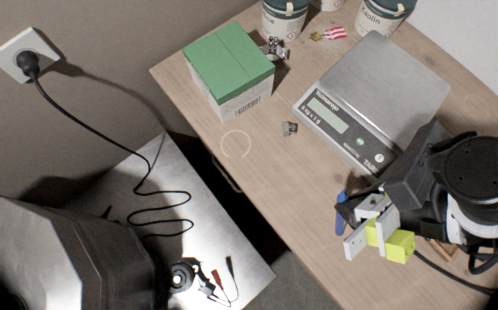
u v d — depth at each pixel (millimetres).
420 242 461
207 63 489
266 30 646
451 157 209
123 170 857
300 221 481
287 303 1113
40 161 609
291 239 468
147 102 747
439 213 247
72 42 463
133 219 790
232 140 549
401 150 473
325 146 544
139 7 512
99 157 773
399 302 418
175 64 632
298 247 462
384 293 426
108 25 492
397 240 259
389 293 425
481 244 224
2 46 370
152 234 767
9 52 381
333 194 503
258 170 522
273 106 584
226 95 463
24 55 393
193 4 603
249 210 1292
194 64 488
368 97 516
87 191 824
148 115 795
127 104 695
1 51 370
